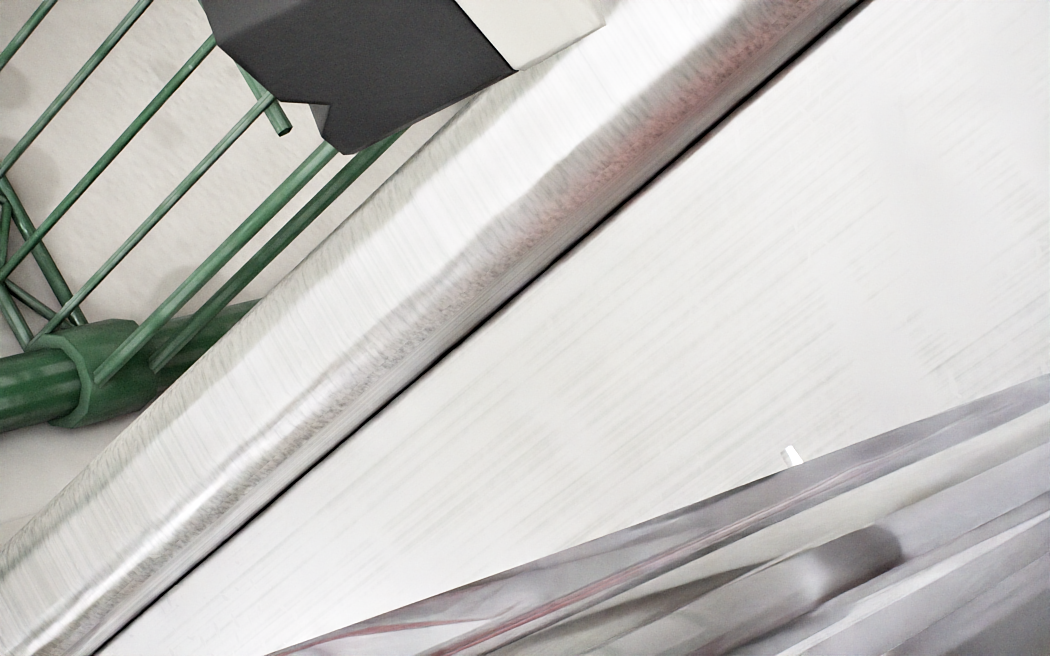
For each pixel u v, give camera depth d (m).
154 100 0.664
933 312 0.312
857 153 0.315
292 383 0.374
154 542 0.405
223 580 0.414
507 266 0.346
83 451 0.726
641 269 0.342
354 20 0.089
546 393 0.358
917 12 0.306
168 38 0.886
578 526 0.359
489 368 0.365
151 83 0.862
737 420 0.336
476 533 0.373
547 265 0.354
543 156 0.333
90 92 0.833
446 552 0.378
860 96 0.313
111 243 0.793
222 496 0.393
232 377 0.383
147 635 0.430
